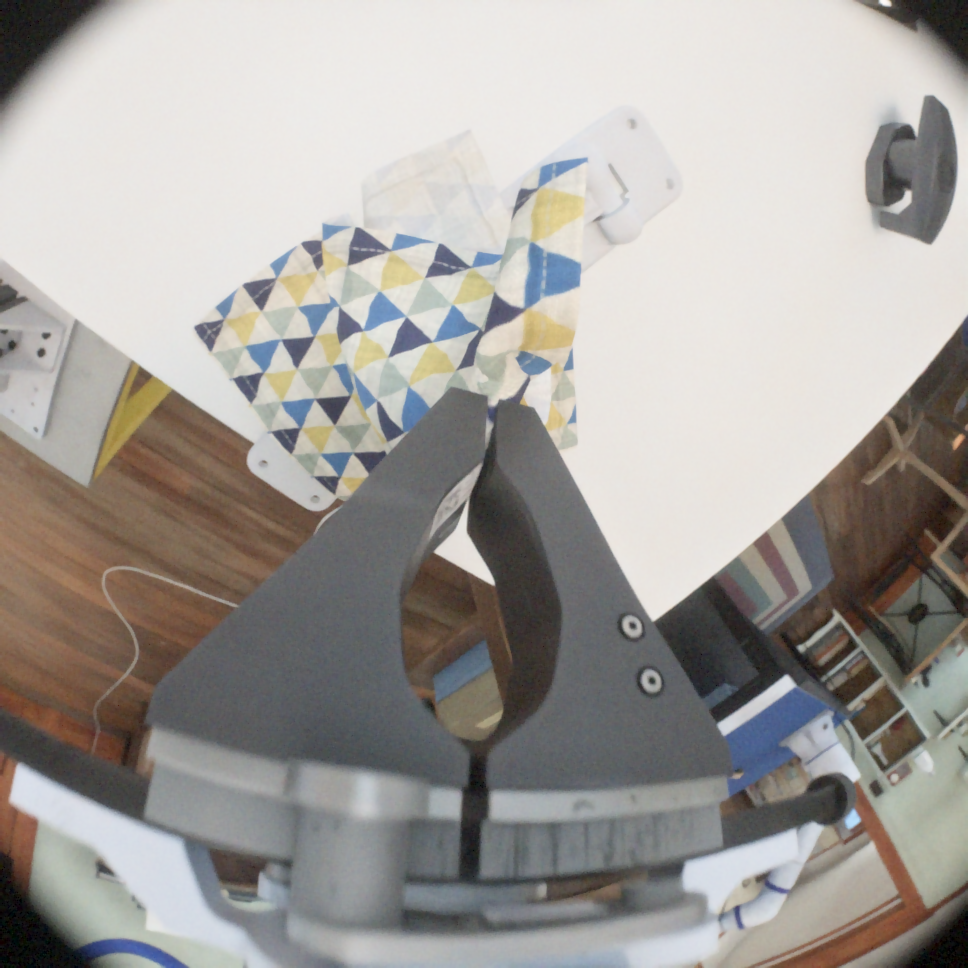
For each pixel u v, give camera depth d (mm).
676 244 183
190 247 136
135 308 142
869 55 119
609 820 51
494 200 154
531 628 80
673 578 339
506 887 55
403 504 73
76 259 119
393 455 79
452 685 843
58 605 1032
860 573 2274
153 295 142
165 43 81
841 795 64
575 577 74
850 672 2191
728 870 51
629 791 52
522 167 152
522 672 77
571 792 51
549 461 91
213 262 143
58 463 389
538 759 52
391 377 133
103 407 376
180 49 86
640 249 182
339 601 59
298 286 159
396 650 57
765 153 159
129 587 1071
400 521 70
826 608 2405
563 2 108
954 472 1996
